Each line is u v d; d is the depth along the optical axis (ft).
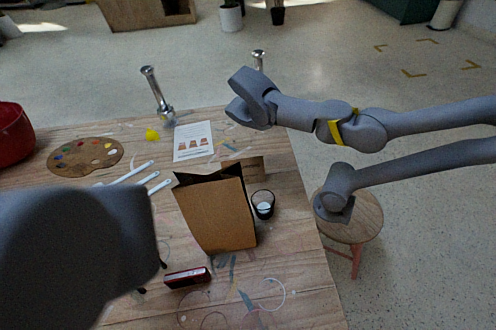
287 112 1.560
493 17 9.376
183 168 2.682
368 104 7.442
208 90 8.717
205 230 1.648
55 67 11.035
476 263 4.115
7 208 0.255
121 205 0.492
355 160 5.889
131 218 0.503
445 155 1.324
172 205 2.348
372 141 1.377
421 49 9.745
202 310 1.708
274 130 3.024
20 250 0.247
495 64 8.466
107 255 0.366
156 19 13.827
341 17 13.115
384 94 7.756
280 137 2.924
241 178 1.598
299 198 2.302
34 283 0.253
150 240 0.541
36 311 0.252
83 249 0.317
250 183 2.456
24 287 0.244
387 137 1.368
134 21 13.774
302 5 15.191
